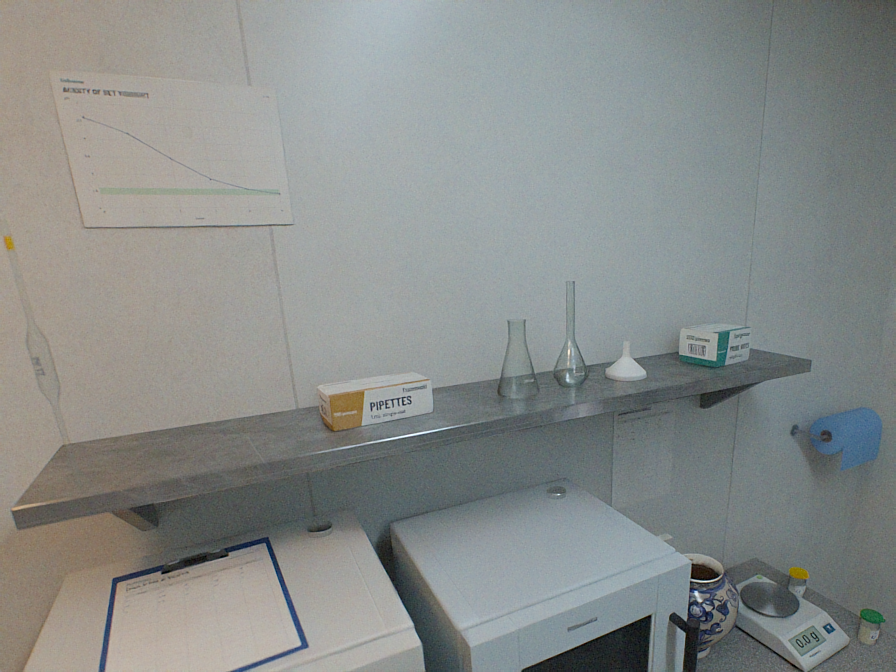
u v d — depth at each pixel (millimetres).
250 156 878
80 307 823
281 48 863
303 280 969
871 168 1653
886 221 1757
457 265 1100
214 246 889
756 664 1332
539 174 1135
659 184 1287
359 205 982
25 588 879
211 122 841
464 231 1089
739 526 1784
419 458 1168
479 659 767
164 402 911
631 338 1364
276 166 899
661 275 1359
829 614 1501
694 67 1251
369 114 951
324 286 988
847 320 1788
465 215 1081
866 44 1506
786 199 1506
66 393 842
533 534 1036
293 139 905
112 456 798
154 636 695
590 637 867
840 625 1456
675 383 1134
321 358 1018
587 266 1249
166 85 803
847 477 2040
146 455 800
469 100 1027
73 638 698
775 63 1365
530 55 1061
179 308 887
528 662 815
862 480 2087
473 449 1226
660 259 1345
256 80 858
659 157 1268
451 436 902
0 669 889
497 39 1023
